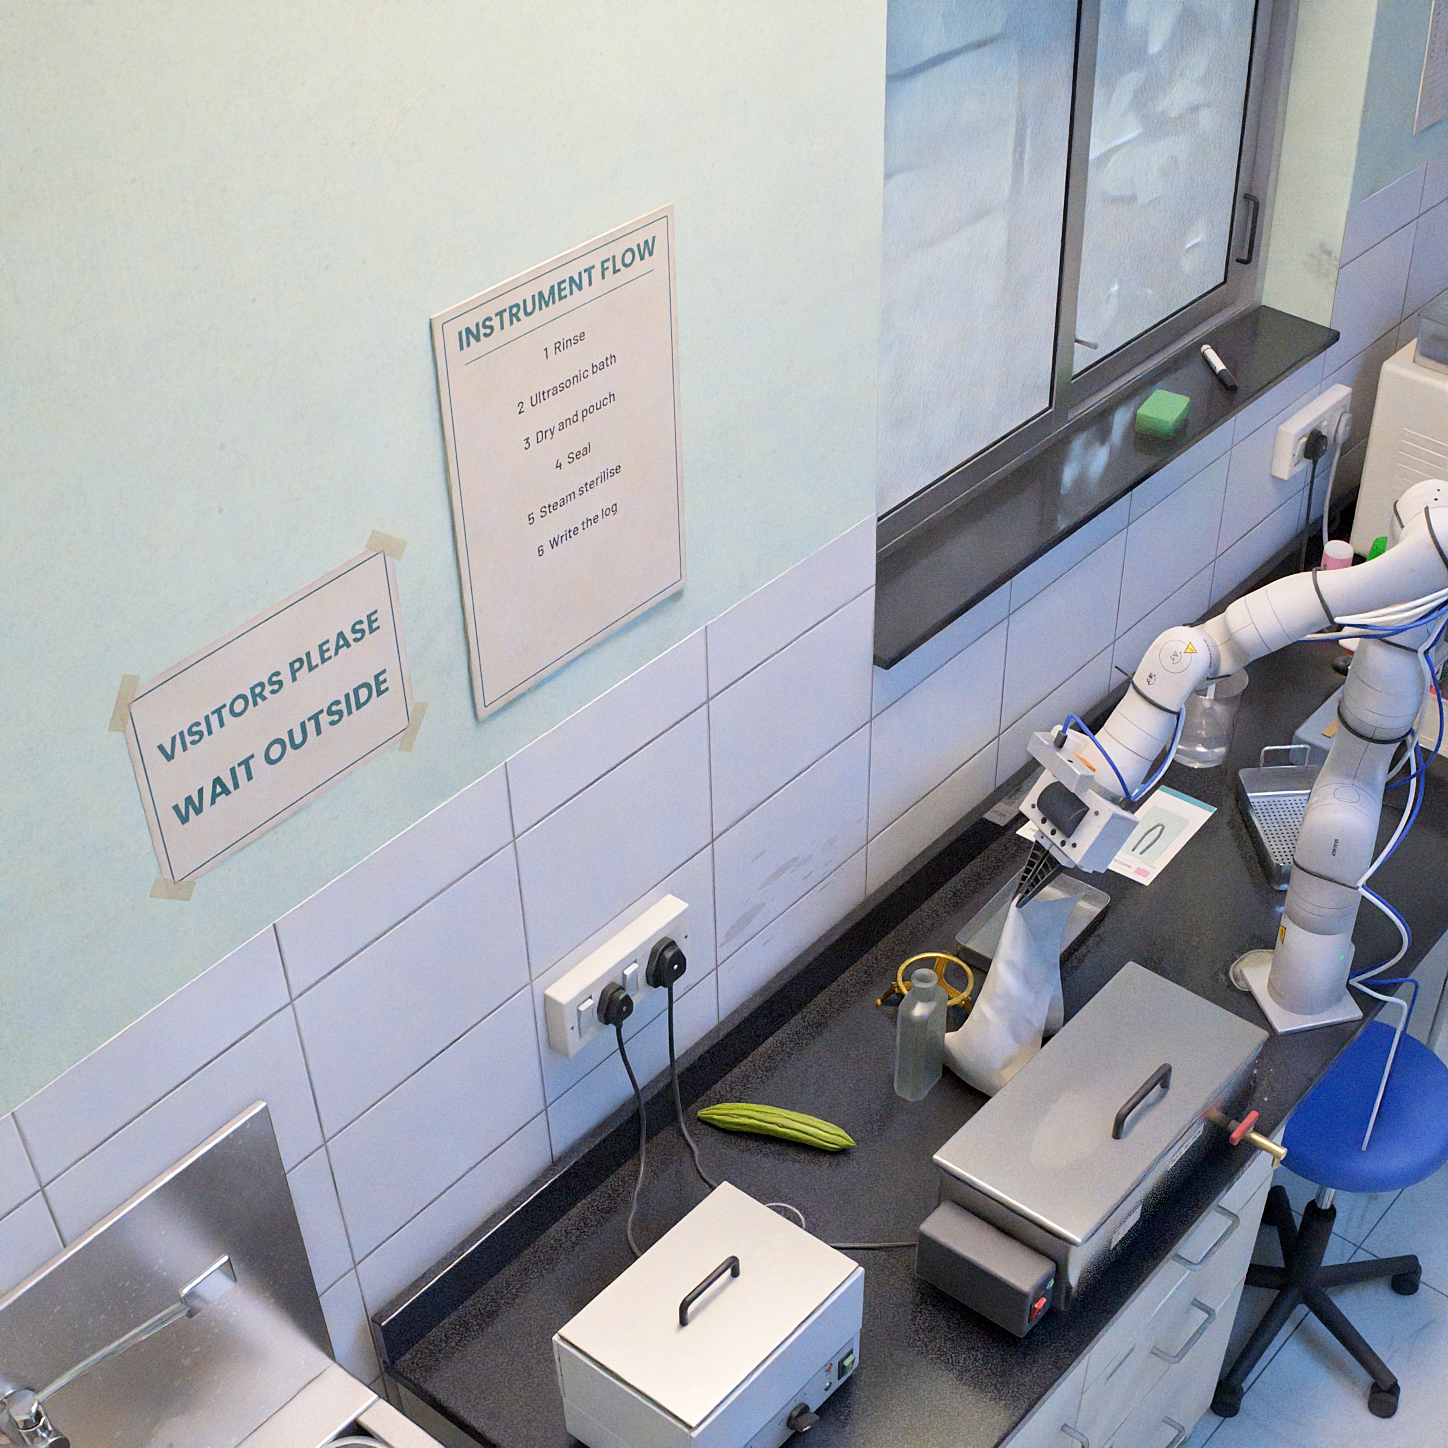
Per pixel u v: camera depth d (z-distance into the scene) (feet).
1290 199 9.938
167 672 5.323
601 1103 8.124
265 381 5.108
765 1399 6.923
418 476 5.717
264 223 4.849
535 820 6.922
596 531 6.435
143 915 5.678
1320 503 11.239
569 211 5.658
